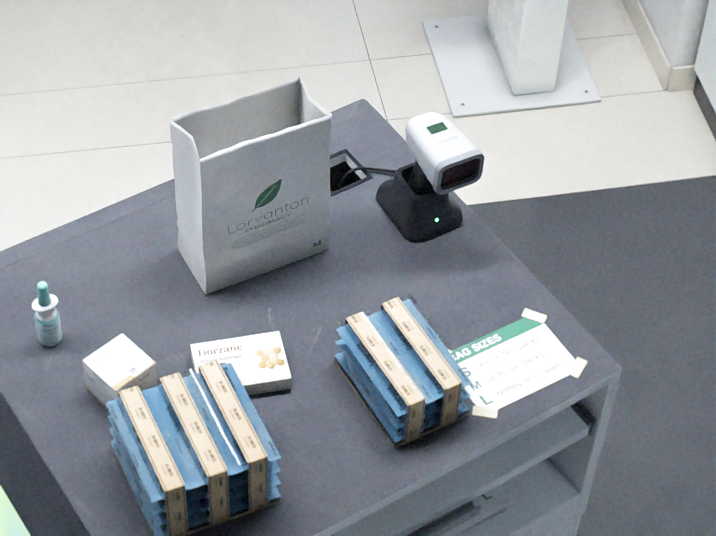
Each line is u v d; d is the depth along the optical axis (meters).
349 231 2.238
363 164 2.334
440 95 3.905
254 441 1.852
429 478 1.945
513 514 2.201
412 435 1.968
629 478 3.087
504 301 2.143
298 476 1.938
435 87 3.926
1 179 3.695
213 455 1.837
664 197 3.650
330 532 1.892
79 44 4.042
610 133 3.806
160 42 4.047
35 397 2.025
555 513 2.218
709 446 3.138
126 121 3.838
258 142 2.031
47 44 4.042
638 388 3.250
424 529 2.023
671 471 3.096
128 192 3.667
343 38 4.059
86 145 3.778
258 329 2.110
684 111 3.860
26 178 3.698
